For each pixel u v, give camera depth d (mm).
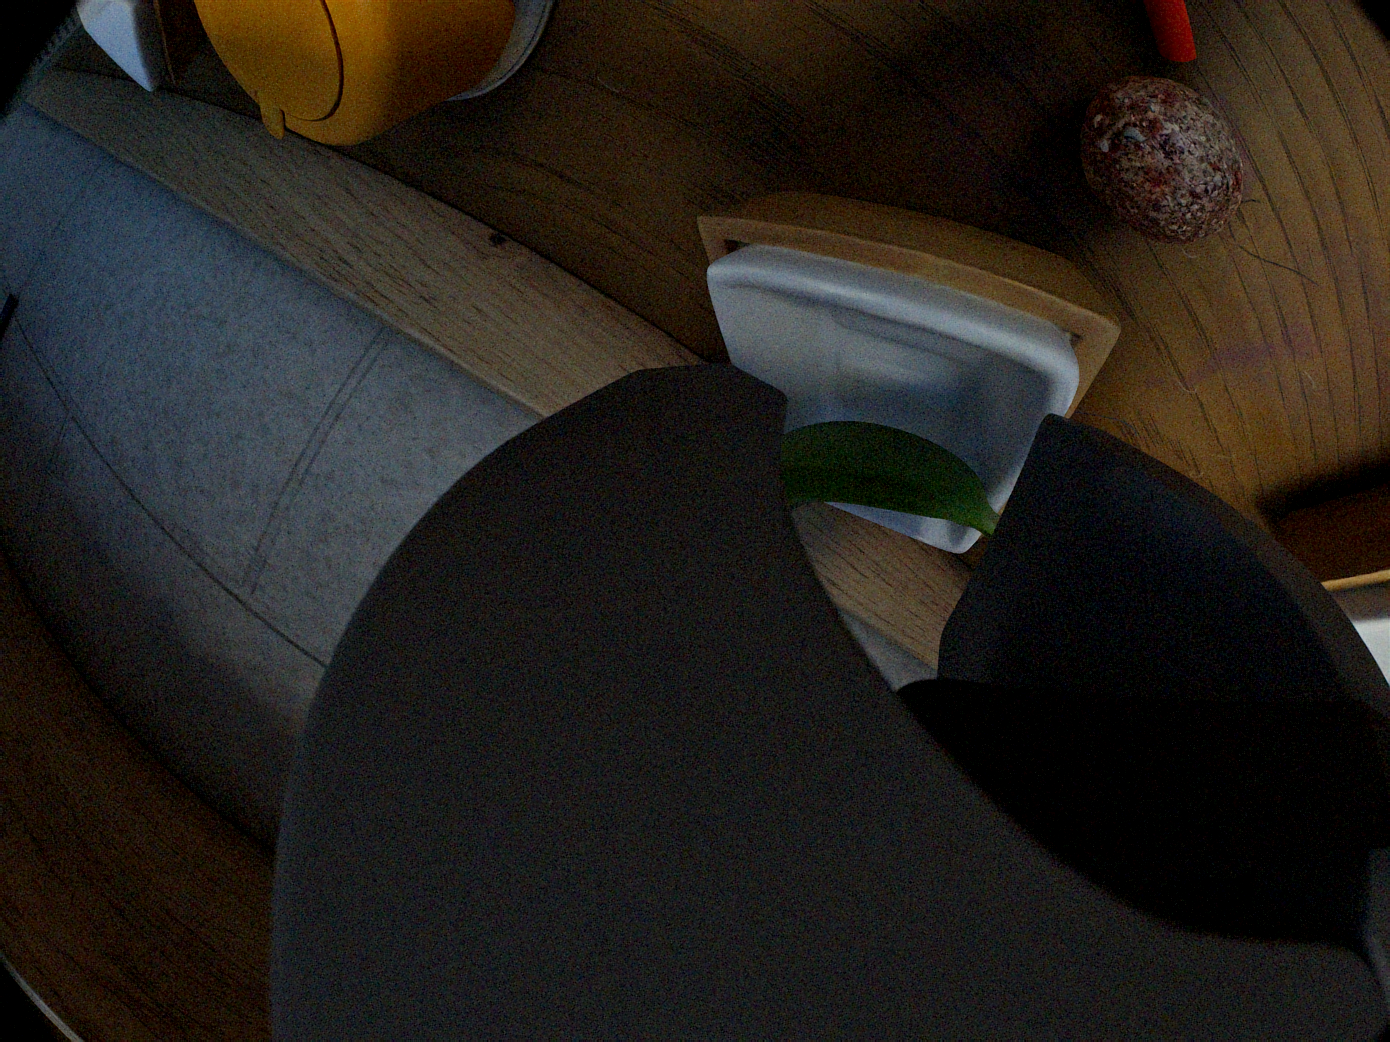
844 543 252
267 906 111
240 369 153
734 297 105
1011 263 76
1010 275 71
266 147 129
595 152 124
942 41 53
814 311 125
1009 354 74
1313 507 69
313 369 171
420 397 194
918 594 272
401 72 60
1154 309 77
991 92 58
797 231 88
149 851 72
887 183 96
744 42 71
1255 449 81
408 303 175
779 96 84
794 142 96
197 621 143
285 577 167
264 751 154
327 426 176
